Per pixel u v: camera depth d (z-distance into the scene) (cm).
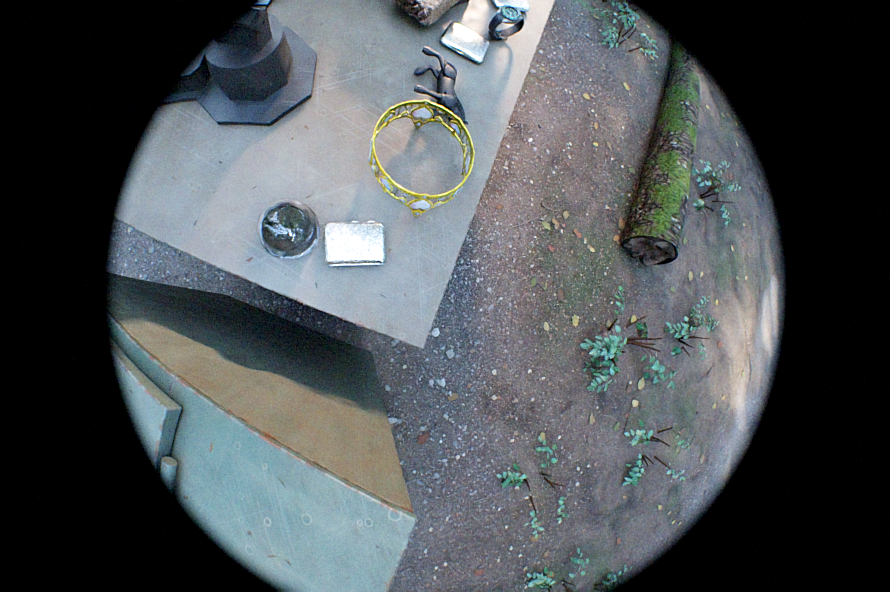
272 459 24.1
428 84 51.7
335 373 61.9
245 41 34.3
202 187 40.3
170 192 38.9
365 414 43.3
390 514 22.0
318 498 22.9
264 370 43.5
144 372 27.8
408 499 24.4
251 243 41.8
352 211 46.2
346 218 45.9
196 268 118.9
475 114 53.7
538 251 165.5
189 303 65.5
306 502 22.9
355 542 21.7
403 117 49.8
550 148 173.8
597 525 162.7
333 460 26.1
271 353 55.6
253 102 42.3
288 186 43.9
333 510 22.5
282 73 41.2
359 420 39.7
